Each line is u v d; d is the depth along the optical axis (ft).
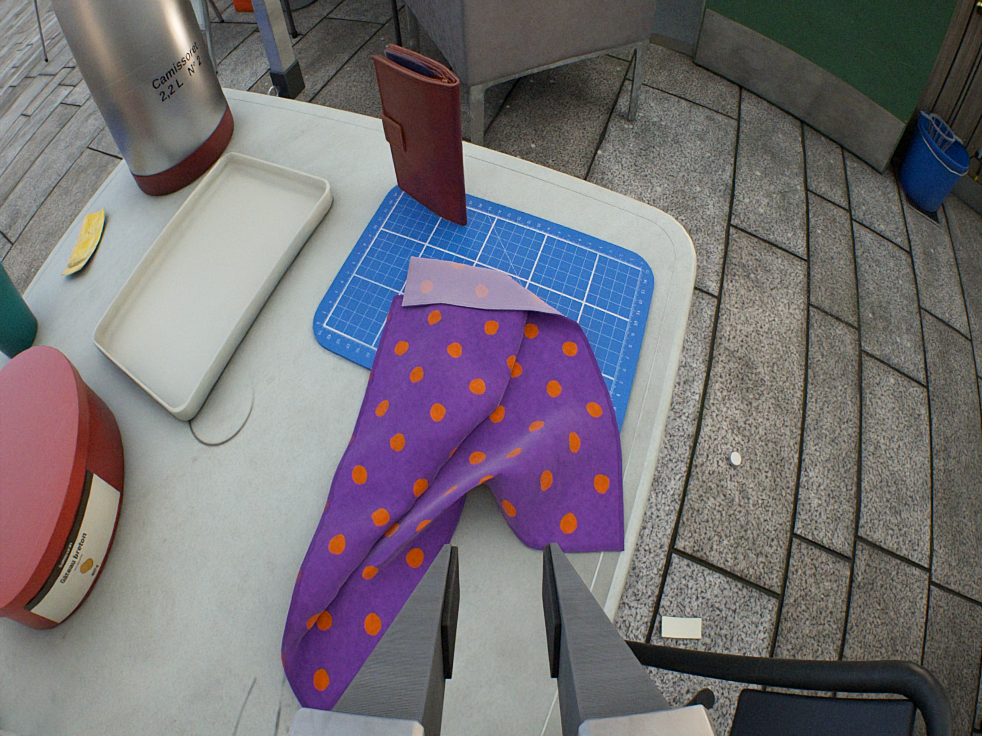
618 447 1.111
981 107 3.948
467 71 4.167
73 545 0.905
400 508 1.045
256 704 0.888
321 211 1.484
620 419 1.146
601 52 4.638
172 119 1.474
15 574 0.779
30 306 1.467
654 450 1.121
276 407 1.216
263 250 1.460
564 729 0.330
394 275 1.378
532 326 1.272
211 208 1.579
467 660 0.932
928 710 0.632
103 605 0.972
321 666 0.923
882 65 4.293
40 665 0.877
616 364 1.215
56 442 0.937
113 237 1.585
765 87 5.668
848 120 5.077
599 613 0.362
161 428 1.200
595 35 4.390
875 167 5.154
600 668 0.305
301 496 1.106
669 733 0.232
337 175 1.613
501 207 1.480
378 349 1.262
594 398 1.170
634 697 0.276
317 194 1.556
